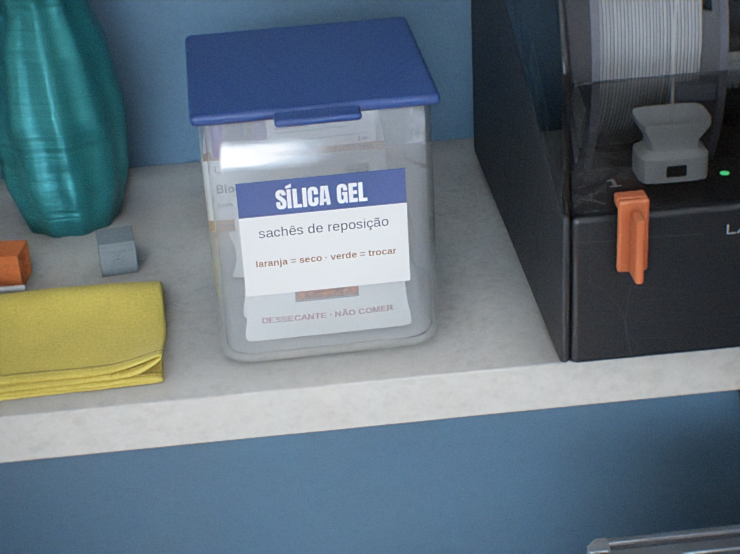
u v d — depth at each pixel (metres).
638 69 0.791
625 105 0.805
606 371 0.787
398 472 1.154
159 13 0.980
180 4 0.979
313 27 0.828
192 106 0.739
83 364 0.791
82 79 0.891
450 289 0.855
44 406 0.772
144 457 1.127
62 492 1.133
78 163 0.907
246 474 1.142
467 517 1.179
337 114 0.723
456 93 1.024
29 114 0.891
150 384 0.785
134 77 0.997
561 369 0.784
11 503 1.133
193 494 1.145
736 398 1.154
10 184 0.923
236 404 0.775
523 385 0.786
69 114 0.893
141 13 0.979
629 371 0.789
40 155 0.902
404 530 1.178
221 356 0.805
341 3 0.989
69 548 1.156
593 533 1.197
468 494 1.169
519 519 1.184
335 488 1.155
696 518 1.201
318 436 1.133
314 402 0.779
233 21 0.987
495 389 0.786
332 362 0.794
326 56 0.788
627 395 0.795
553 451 1.159
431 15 0.998
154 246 0.919
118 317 0.830
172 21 0.983
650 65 0.790
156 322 0.826
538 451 1.158
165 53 0.992
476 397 0.787
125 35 0.985
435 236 0.912
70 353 0.801
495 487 1.169
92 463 1.124
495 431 1.146
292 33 0.821
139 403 0.770
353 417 0.785
